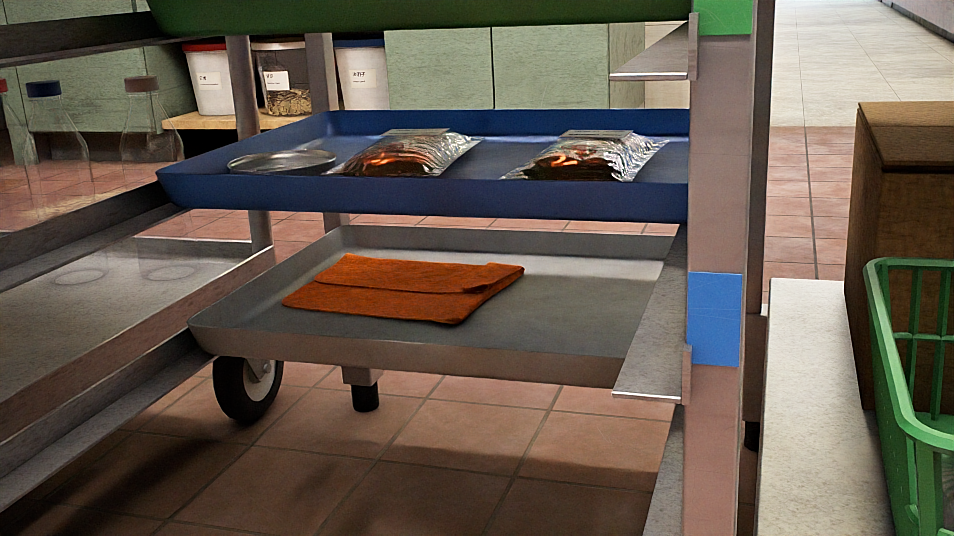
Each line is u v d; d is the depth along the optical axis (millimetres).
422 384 1174
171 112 2696
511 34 2228
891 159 612
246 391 1070
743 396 956
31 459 618
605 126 902
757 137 880
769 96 866
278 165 844
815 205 1894
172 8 688
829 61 4263
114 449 1052
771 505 558
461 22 630
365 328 808
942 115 756
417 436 1044
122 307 949
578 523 867
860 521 538
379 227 1025
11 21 2650
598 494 912
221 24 683
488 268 922
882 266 573
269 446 1040
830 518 542
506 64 2254
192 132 3229
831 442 625
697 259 361
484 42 2254
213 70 2633
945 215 611
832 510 550
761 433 643
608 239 949
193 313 910
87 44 653
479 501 911
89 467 1015
